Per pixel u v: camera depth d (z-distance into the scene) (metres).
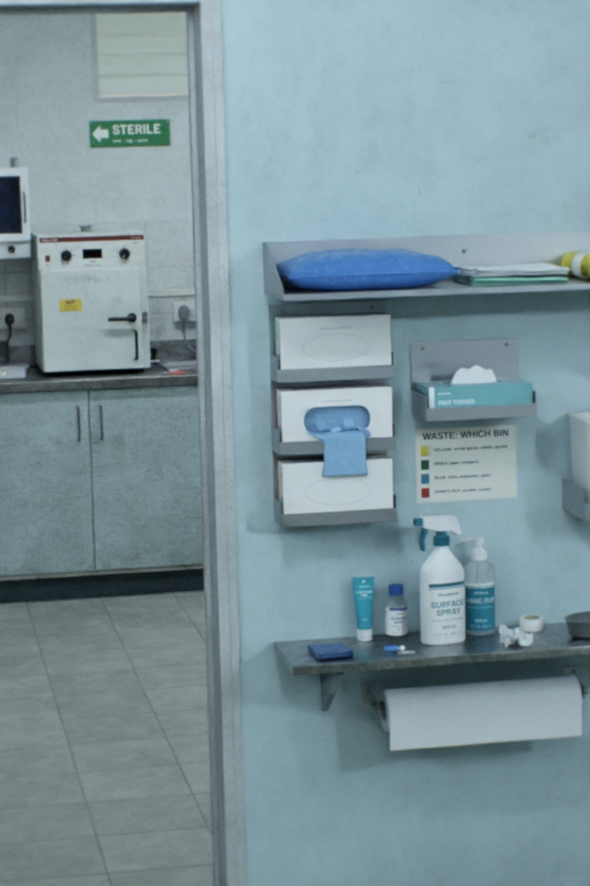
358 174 4.171
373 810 4.352
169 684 7.219
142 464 8.560
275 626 4.261
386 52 4.149
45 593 8.625
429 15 4.155
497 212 4.233
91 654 7.677
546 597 4.361
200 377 4.251
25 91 8.884
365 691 4.311
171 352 9.130
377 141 4.169
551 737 4.266
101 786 6.084
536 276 4.156
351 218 4.180
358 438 4.157
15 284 8.977
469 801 4.388
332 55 4.130
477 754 4.378
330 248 4.176
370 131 4.164
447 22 4.164
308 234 4.168
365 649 4.178
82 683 7.262
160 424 8.552
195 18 4.132
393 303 4.218
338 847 4.348
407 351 4.237
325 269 3.978
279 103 4.123
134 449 8.546
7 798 5.993
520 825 4.417
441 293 4.012
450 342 4.248
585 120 4.242
